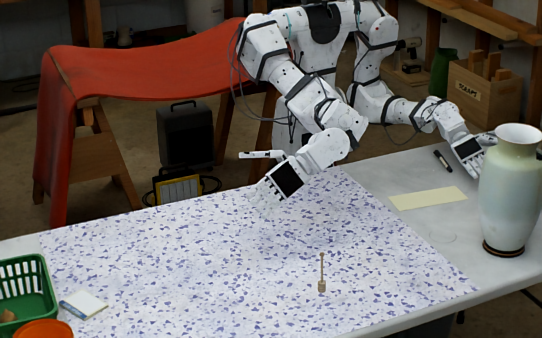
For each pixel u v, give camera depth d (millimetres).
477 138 2410
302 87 2265
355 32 2658
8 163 4237
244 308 1860
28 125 4689
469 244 2086
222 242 2119
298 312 1843
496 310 3015
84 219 3695
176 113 3949
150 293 1918
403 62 5269
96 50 3715
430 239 2113
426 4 4838
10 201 3858
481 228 2041
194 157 4047
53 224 3367
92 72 3404
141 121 4696
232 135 4494
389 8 5641
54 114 3490
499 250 2021
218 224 2202
